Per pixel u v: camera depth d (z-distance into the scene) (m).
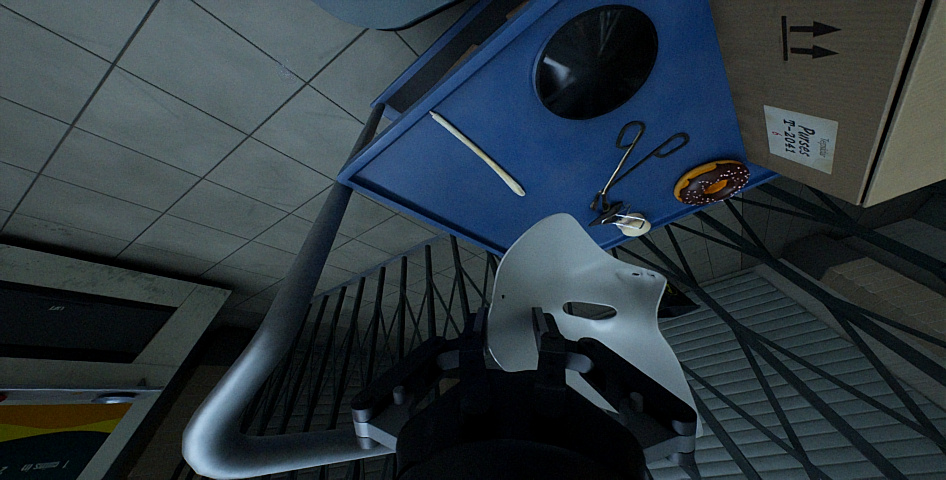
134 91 0.736
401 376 0.127
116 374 1.009
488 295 2.104
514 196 0.422
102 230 1.084
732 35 0.262
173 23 0.642
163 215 1.070
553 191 0.426
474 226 0.466
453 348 0.154
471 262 1.684
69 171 0.880
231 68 0.727
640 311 0.208
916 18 0.159
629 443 0.090
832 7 0.184
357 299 1.447
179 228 1.134
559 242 0.221
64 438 0.856
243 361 0.172
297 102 0.817
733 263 2.314
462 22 0.605
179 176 0.950
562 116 0.302
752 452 1.790
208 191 1.014
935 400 1.579
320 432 0.216
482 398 0.103
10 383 0.849
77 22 0.617
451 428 0.098
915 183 0.291
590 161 0.388
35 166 0.853
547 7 0.228
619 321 0.202
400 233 1.366
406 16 0.484
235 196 1.049
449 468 0.067
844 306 0.503
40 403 0.864
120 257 1.216
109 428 0.925
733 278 2.444
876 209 1.912
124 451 1.367
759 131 0.350
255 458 0.179
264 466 0.181
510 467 0.064
